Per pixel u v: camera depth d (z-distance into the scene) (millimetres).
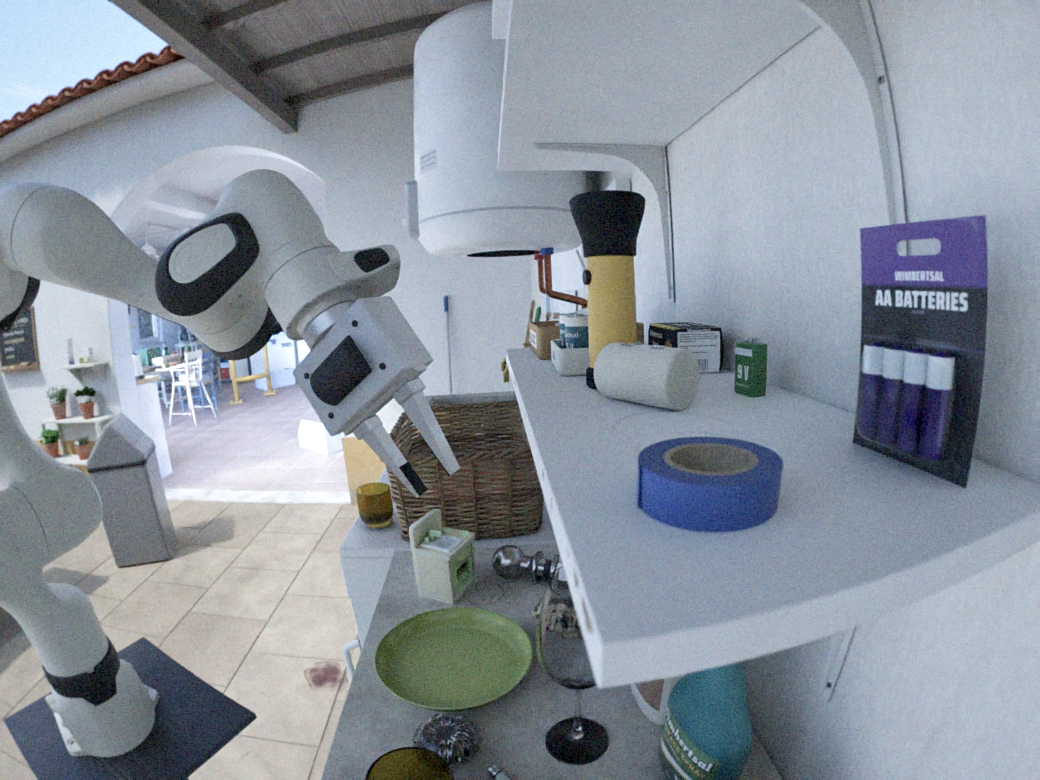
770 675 398
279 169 4658
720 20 285
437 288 2954
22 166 2499
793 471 213
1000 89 139
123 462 2042
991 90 145
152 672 560
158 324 8209
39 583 349
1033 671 123
